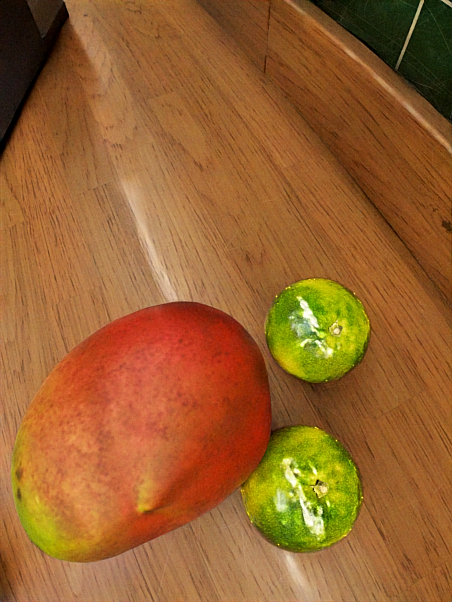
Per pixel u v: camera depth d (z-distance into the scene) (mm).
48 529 102
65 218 284
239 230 276
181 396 123
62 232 278
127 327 147
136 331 142
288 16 274
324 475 156
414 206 241
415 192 234
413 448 209
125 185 297
